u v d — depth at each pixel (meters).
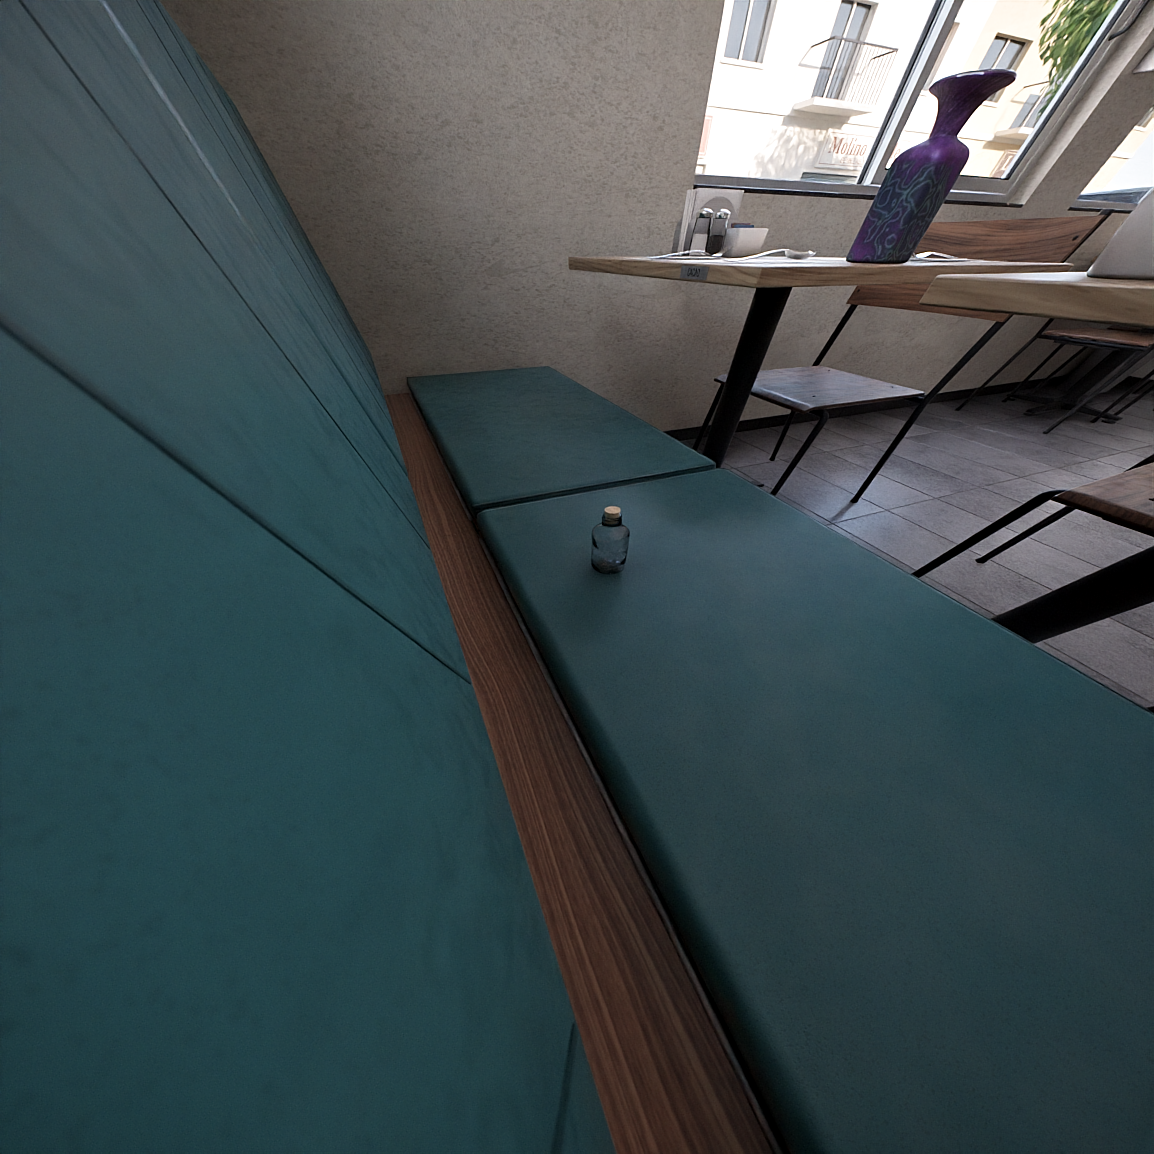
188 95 0.261
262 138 0.712
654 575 0.403
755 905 0.201
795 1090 0.158
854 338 1.606
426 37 0.683
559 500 0.521
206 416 0.090
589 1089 0.114
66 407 0.055
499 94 0.763
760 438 1.778
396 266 0.925
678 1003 0.205
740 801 0.239
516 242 0.965
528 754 0.305
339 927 0.057
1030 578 1.030
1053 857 0.218
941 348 1.844
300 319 0.261
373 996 0.057
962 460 1.605
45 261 0.065
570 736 0.316
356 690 0.095
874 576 0.404
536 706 0.337
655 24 0.757
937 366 1.948
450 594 0.445
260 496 0.096
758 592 0.384
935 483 1.445
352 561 0.136
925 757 0.260
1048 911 0.200
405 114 0.745
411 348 1.081
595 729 0.276
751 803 0.238
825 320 1.480
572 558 0.424
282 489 0.110
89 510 0.051
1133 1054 0.164
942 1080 0.159
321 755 0.072
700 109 0.878
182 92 0.246
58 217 0.073
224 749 0.053
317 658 0.086
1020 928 0.195
